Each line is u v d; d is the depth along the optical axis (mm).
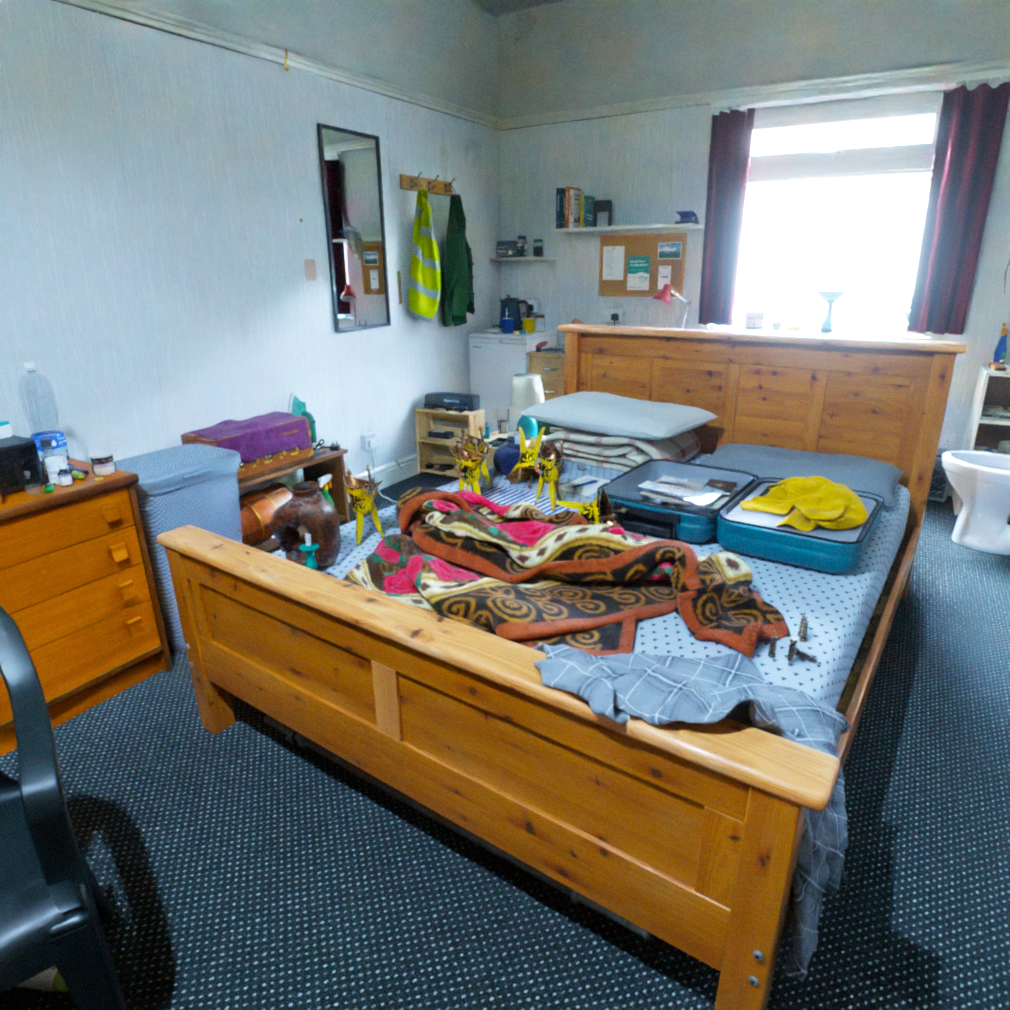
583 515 2038
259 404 3235
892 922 1342
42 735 1013
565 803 1177
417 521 1946
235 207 2941
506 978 1254
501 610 1443
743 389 2837
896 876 1446
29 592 1823
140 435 2741
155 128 2577
